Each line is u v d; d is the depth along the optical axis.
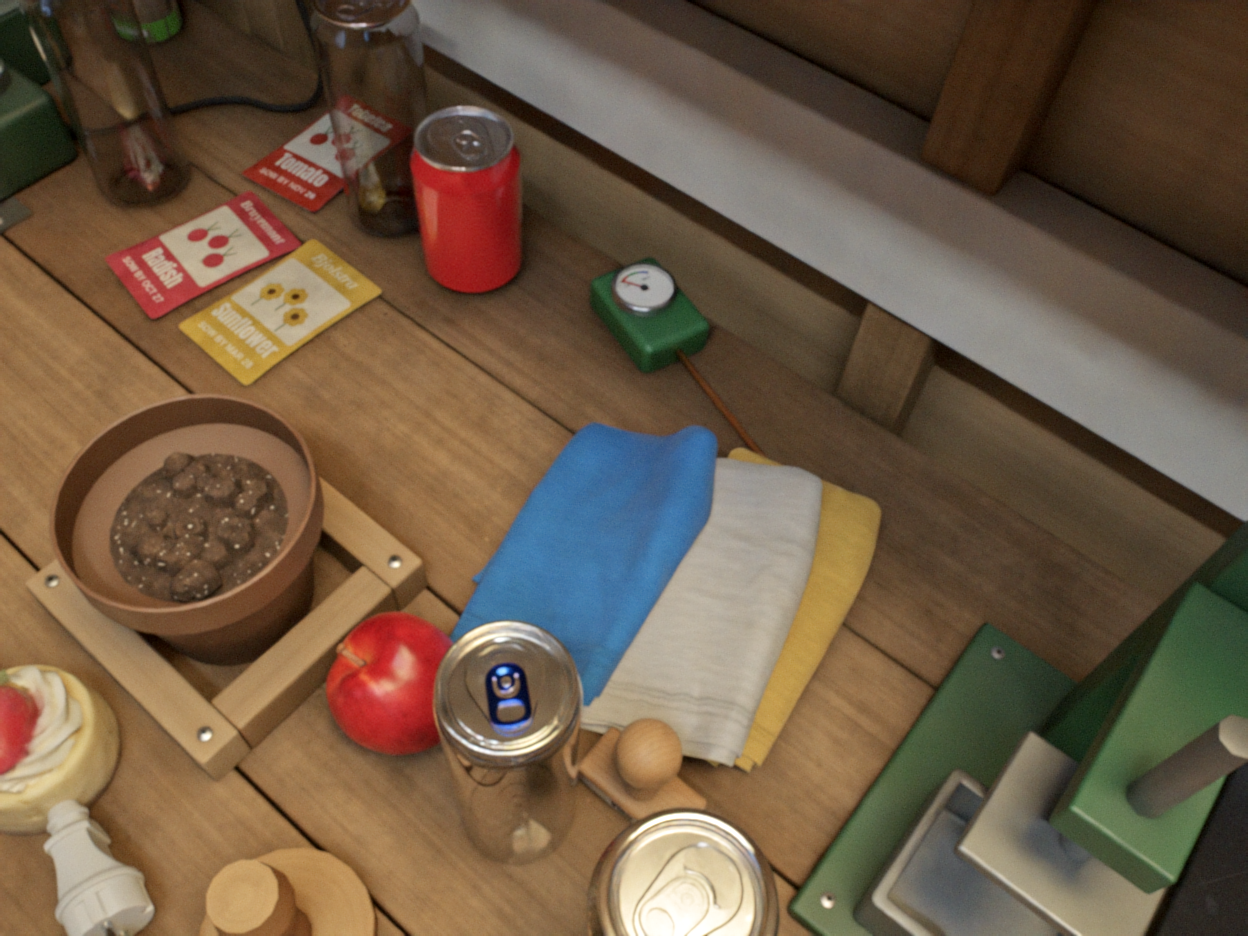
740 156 0.604
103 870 0.463
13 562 0.585
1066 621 0.600
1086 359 0.536
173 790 0.519
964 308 0.568
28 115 0.724
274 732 0.539
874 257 0.587
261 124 0.811
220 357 0.672
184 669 0.555
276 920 0.407
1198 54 0.449
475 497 0.627
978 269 0.545
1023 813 0.401
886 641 0.587
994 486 0.707
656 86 0.612
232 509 0.517
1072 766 0.413
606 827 0.521
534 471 0.640
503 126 0.657
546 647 0.409
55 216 0.743
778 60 0.574
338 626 0.542
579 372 0.686
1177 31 0.449
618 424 0.663
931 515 0.637
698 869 0.350
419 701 0.496
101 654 0.526
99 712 0.510
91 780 0.500
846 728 0.557
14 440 0.632
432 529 0.613
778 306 0.734
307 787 0.523
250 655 0.549
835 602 0.571
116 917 0.455
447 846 0.511
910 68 0.547
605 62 0.626
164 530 0.508
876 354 0.644
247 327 0.685
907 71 0.549
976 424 0.681
